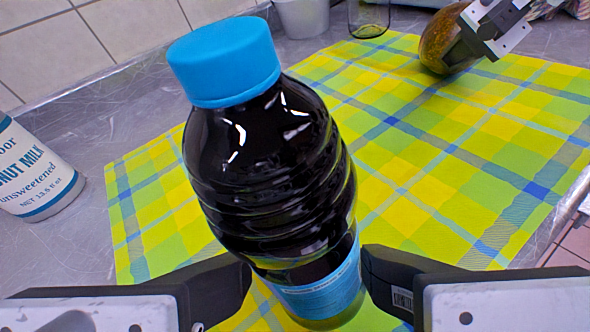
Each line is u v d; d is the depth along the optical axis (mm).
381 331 150
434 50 272
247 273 119
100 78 424
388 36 431
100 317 53
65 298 57
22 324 53
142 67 451
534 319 52
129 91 458
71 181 297
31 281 229
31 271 237
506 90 275
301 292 102
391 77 333
